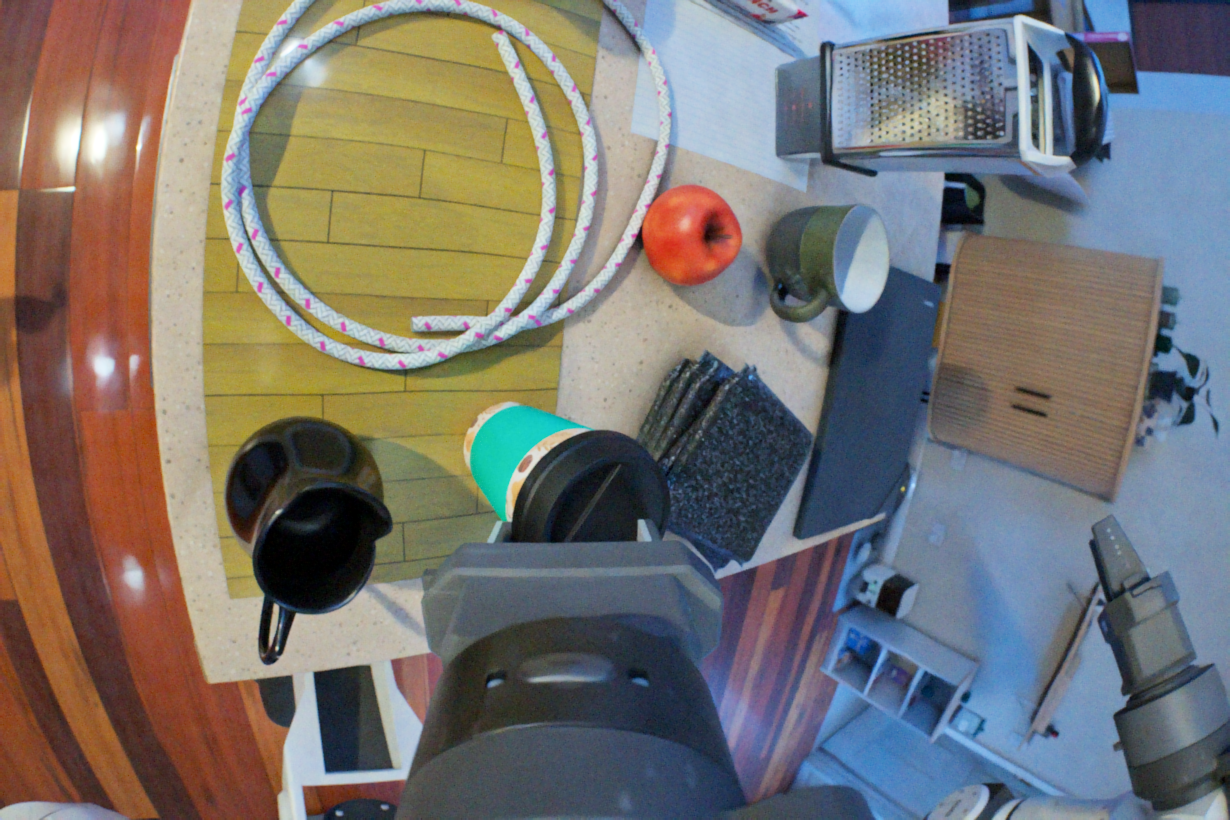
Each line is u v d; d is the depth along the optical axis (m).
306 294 0.277
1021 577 2.158
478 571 0.197
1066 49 1.460
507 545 0.217
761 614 2.277
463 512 0.374
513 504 0.275
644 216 0.390
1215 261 1.362
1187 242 1.463
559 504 0.252
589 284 0.384
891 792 2.777
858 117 0.374
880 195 0.568
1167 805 0.178
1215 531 1.372
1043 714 1.778
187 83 0.213
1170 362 1.578
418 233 0.313
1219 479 1.376
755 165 0.450
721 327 0.470
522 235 0.351
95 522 0.846
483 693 0.115
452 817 0.080
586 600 0.183
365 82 0.270
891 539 2.795
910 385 0.677
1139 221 1.642
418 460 0.347
